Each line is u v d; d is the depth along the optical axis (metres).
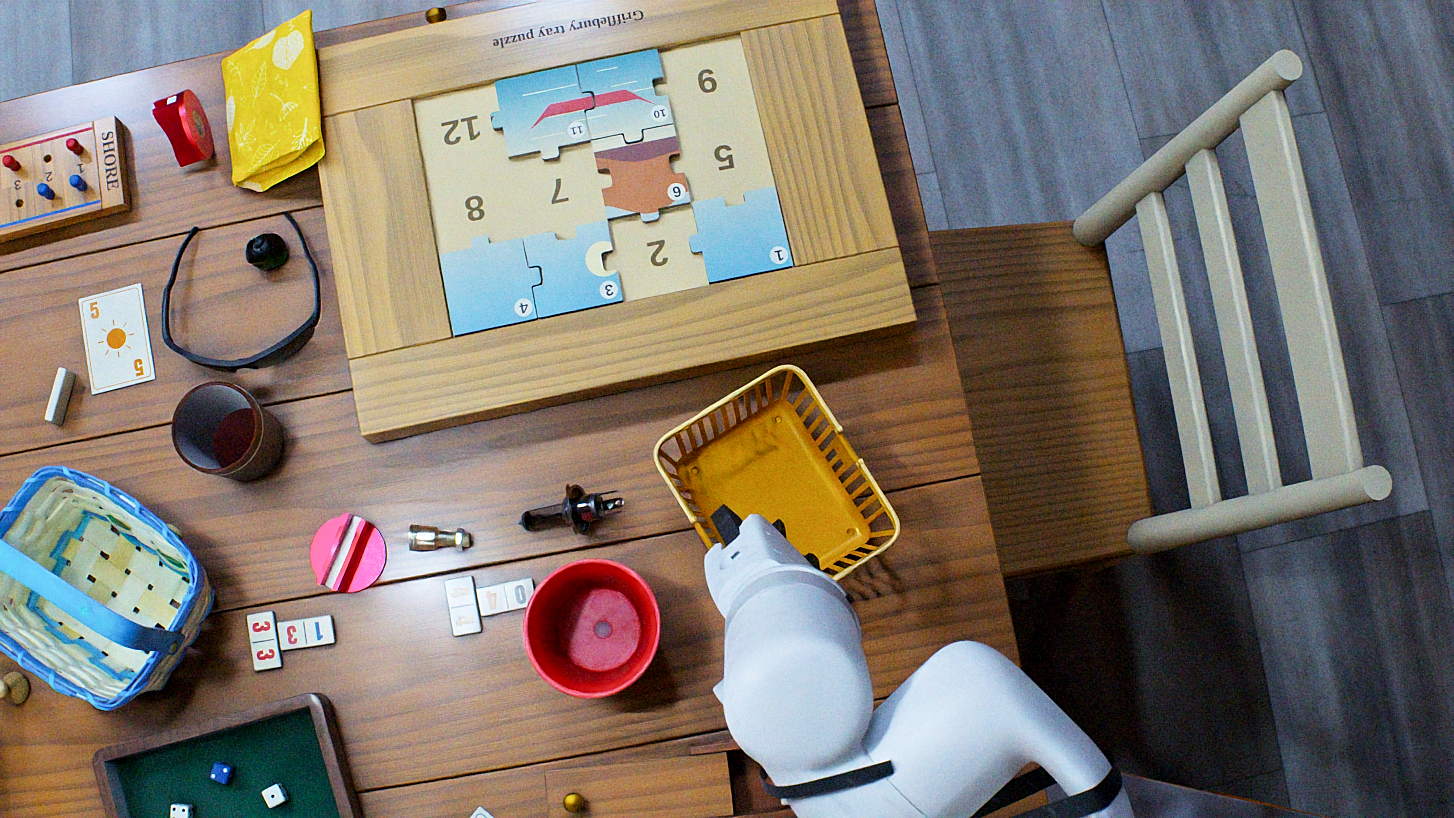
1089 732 1.960
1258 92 1.212
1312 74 2.146
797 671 0.721
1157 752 1.958
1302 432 2.045
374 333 1.228
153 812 1.187
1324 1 2.169
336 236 1.242
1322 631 1.994
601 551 1.249
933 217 2.083
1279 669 1.983
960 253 1.612
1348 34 2.161
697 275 1.253
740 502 1.257
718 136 1.276
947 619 1.248
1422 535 2.023
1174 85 2.133
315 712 1.181
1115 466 1.575
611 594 1.235
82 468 1.246
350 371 1.222
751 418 1.265
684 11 1.288
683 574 1.248
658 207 1.255
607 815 1.172
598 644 1.227
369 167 1.254
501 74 1.272
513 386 1.223
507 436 1.264
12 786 1.193
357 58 1.271
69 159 1.274
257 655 1.215
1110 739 1.959
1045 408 1.584
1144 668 1.978
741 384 1.279
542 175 1.265
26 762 1.197
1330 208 2.107
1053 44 2.138
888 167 1.318
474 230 1.254
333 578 1.220
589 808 1.172
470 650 1.230
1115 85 2.130
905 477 1.269
